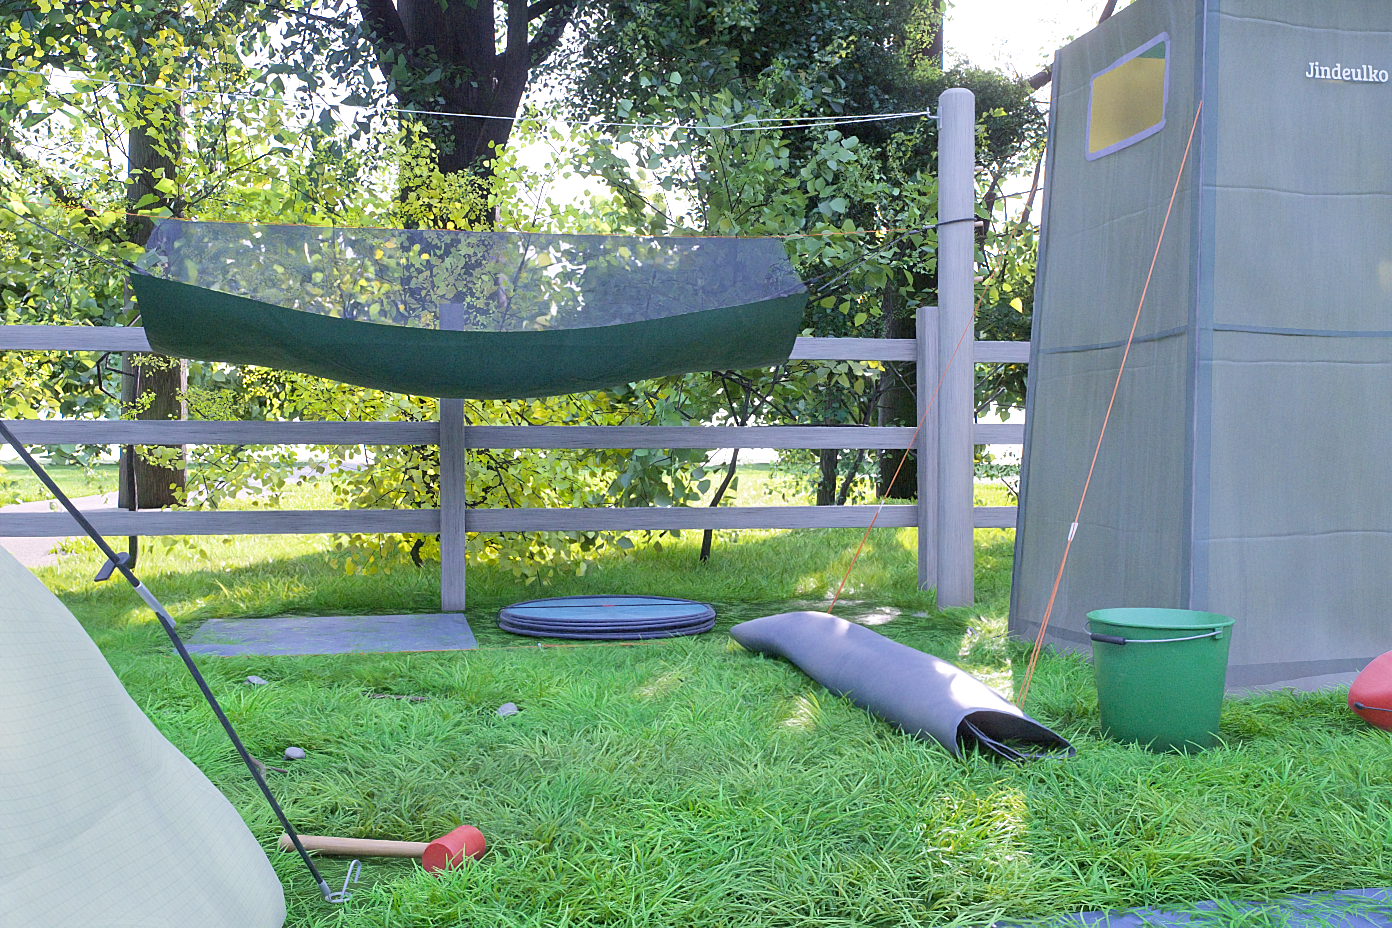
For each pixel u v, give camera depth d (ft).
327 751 8.390
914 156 34.508
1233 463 10.485
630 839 6.473
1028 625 13.075
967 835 6.126
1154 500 11.075
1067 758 8.168
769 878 5.898
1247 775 7.908
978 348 17.905
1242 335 10.567
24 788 3.714
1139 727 8.655
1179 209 10.866
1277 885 5.978
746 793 7.496
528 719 9.402
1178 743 8.587
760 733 8.736
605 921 5.494
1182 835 6.304
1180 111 10.947
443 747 8.538
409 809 6.979
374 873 6.176
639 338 14.112
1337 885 5.858
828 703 10.120
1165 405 10.943
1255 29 10.725
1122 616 9.375
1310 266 10.776
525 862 5.973
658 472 20.864
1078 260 12.605
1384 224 10.929
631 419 22.495
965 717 8.507
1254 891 5.852
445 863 6.064
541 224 19.503
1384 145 10.951
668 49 30.929
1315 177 10.835
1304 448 10.687
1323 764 7.926
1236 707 9.714
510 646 13.266
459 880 5.680
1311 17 10.847
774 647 11.642
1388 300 10.898
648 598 15.836
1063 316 12.810
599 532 17.870
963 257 15.622
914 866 6.044
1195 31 10.676
